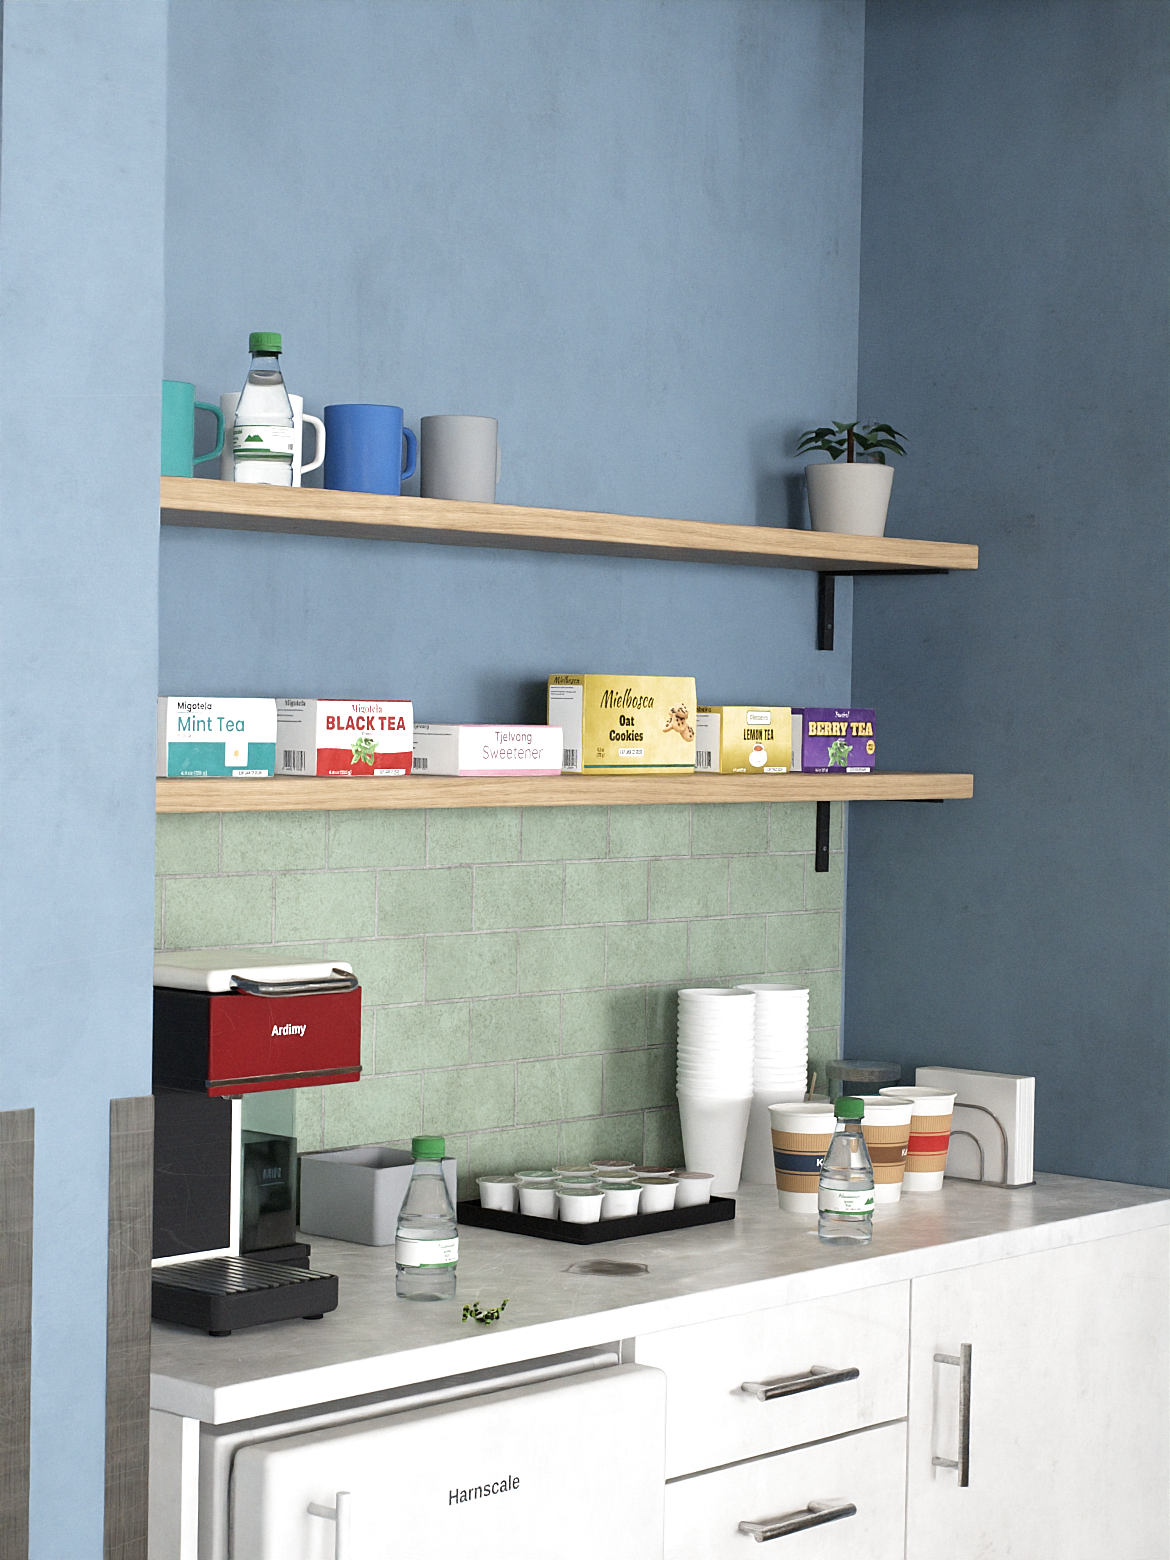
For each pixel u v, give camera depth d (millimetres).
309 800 3025
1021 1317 3430
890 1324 3251
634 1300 2940
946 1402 3330
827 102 3948
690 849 3780
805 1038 3677
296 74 3280
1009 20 3852
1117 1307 3575
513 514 3224
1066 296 3800
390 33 3379
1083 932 3791
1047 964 3826
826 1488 3179
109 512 1838
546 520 3261
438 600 3461
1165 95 3705
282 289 3275
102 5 1822
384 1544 2632
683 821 3769
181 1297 2751
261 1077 2743
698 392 3779
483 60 3487
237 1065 2723
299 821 3304
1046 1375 3471
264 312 3258
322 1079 2799
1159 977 3720
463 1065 3500
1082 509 3787
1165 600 3710
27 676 1797
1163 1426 3657
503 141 3515
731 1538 3067
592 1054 3661
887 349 3980
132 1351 1870
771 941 3902
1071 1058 3803
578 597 3632
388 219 3386
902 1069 3973
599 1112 3673
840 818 3999
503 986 3544
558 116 3580
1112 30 3753
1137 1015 3741
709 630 3809
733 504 3835
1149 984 3729
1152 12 3716
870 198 3996
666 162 3722
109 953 1849
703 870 3800
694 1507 3023
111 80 1829
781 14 3874
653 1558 2892
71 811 1824
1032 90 3830
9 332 1780
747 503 3855
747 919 3866
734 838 3842
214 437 3213
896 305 3970
